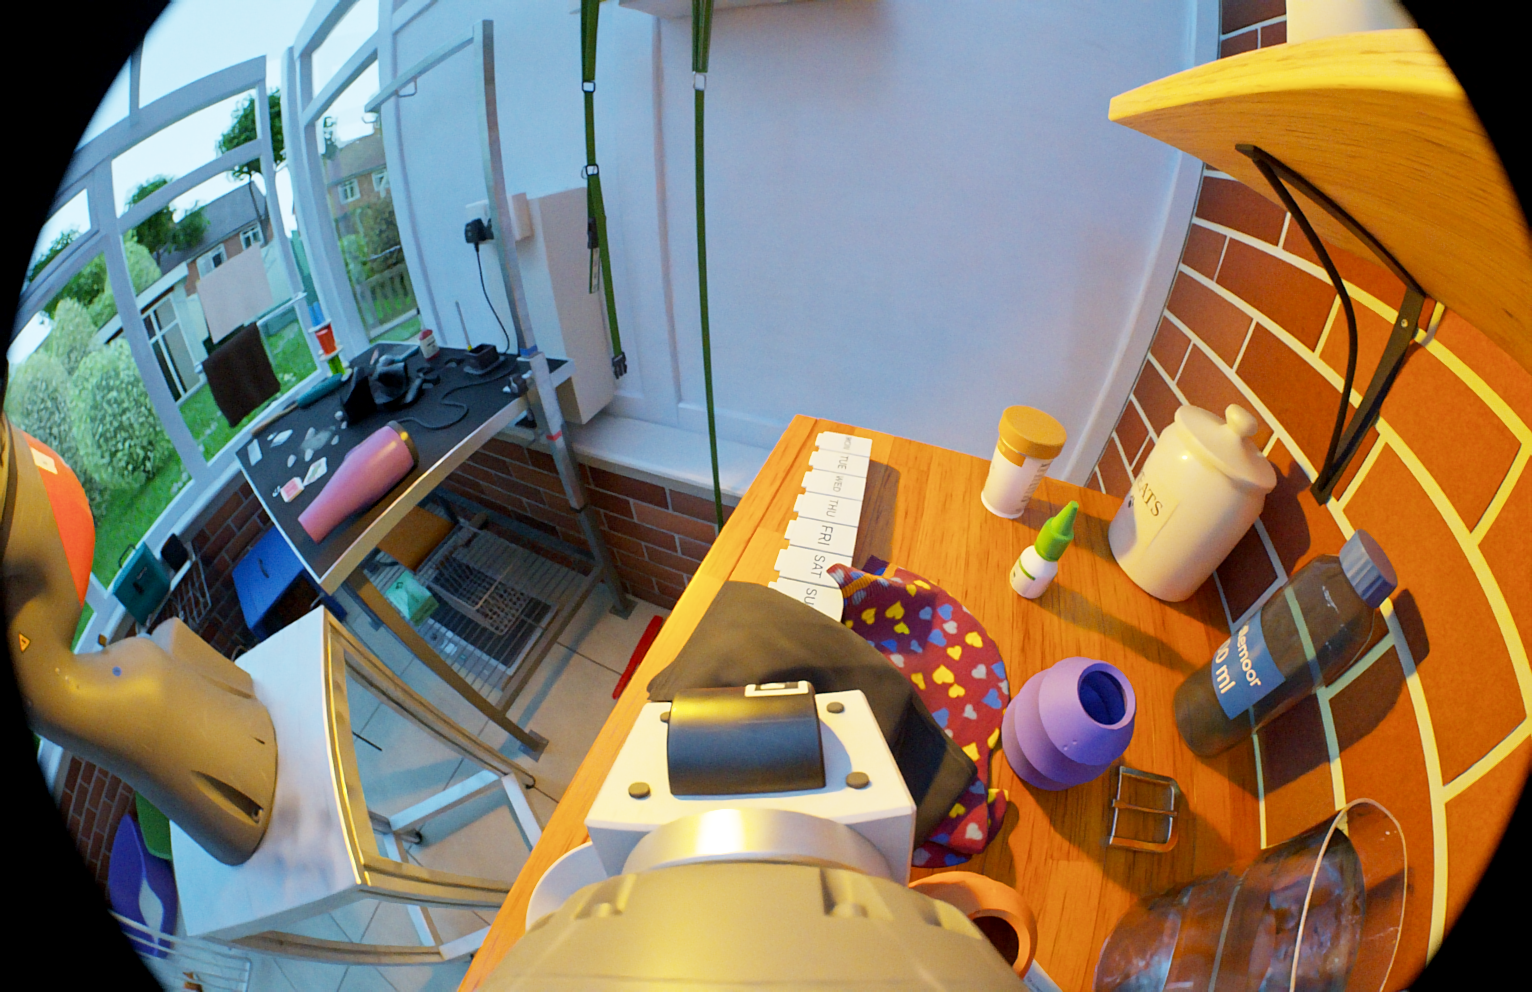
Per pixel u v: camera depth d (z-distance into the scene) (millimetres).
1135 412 550
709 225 666
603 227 532
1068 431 682
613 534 1143
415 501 524
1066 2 258
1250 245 258
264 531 1027
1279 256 216
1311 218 125
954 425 762
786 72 460
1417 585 73
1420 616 65
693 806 93
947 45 370
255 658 300
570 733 1007
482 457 1159
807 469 402
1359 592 96
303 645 339
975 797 193
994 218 518
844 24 387
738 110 519
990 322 622
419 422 631
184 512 655
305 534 429
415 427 628
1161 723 218
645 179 619
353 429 631
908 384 744
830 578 285
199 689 161
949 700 245
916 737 218
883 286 648
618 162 607
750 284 718
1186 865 141
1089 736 157
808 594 275
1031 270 546
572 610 1043
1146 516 286
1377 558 90
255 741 209
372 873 206
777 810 84
